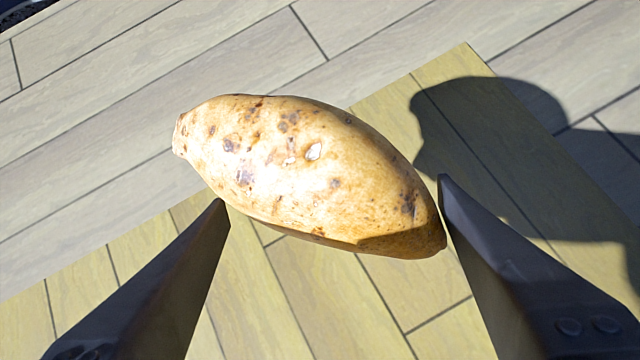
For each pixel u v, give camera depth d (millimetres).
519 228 249
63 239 309
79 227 310
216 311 266
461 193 144
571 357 77
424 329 239
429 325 239
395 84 302
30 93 372
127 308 108
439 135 281
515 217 252
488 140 273
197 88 338
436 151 277
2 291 303
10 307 296
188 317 129
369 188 137
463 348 231
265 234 279
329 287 258
